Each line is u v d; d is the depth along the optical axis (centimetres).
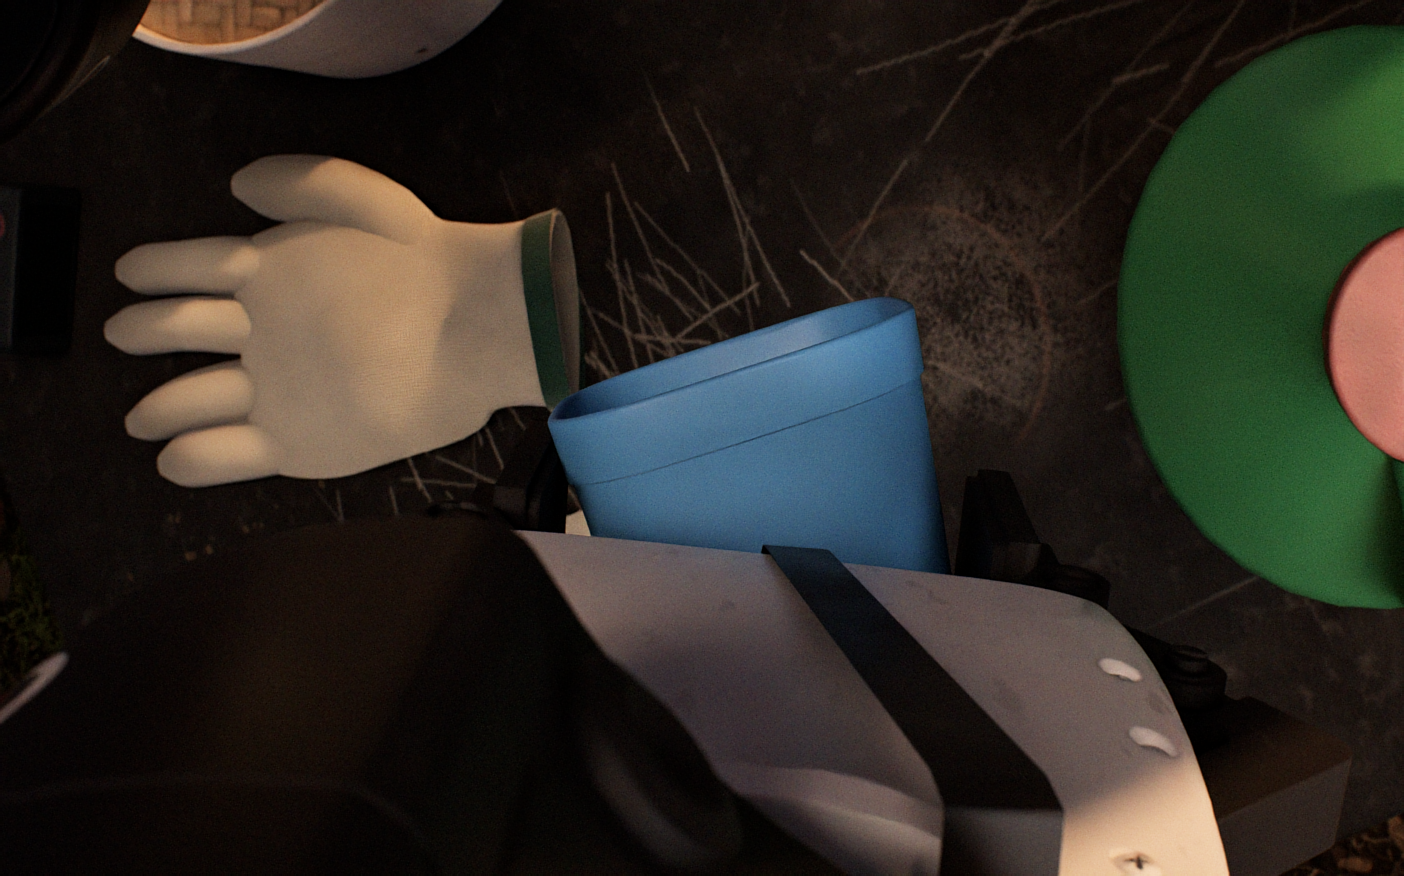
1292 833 19.6
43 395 75.3
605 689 8.0
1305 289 34.1
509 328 64.6
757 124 62.7
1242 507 40.1
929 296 61.1
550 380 64.2
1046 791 11.3
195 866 5.0
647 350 65.0
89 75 31.8
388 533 8.6
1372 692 56.9
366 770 5.8
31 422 75.7
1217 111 41.1
